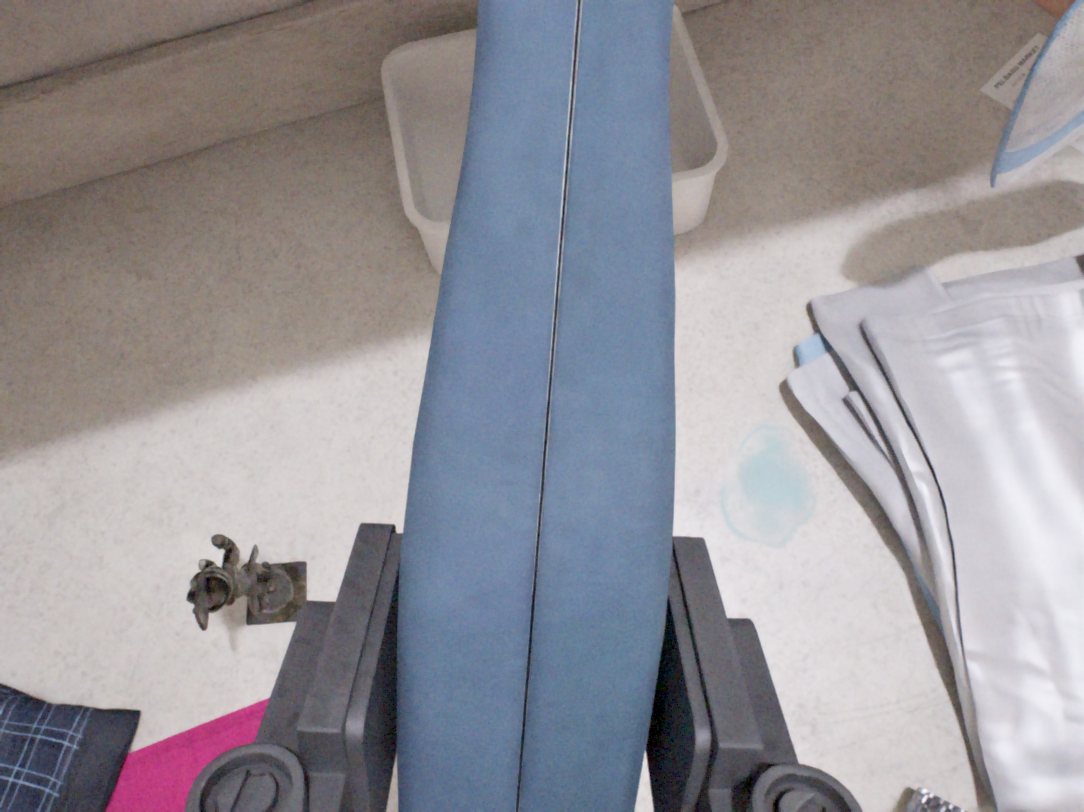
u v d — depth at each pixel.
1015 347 0.469
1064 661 0.419
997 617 0.426
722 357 0.522
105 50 0.532
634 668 0.097
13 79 0.533
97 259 0.587
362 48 0.567
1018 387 0.460
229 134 0.606
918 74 0.588
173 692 0.476
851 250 0.542
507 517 0.089
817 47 0.603
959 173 0.556
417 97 0.577
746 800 0.091
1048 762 0.402
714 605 0.107
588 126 0.073
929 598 0.456
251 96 0.579
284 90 0.582
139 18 0.518
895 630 0.457
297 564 0.494
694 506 0.490
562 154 0.074
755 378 0.516
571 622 0.094
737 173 0.570
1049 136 0.367
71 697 0.479
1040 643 0.423
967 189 0.551
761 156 0.573
